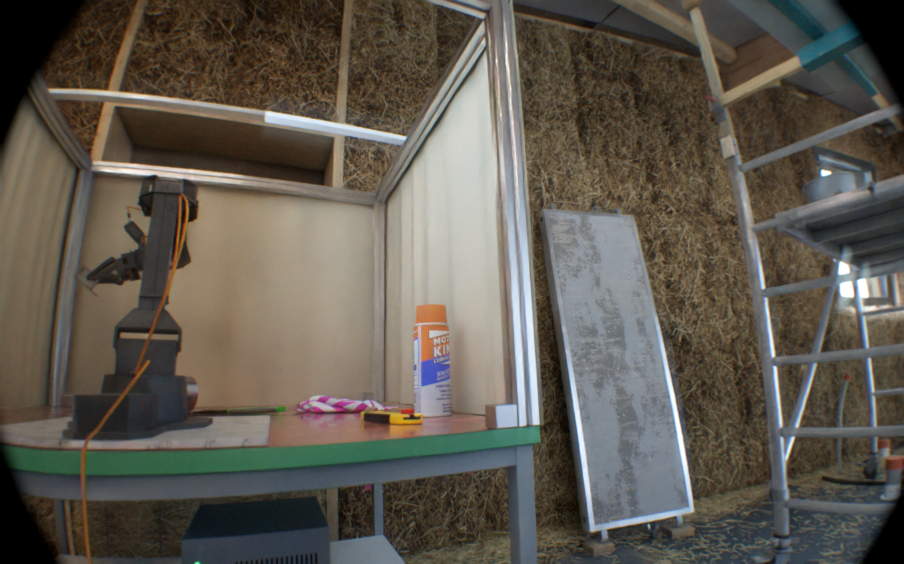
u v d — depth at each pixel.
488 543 1.909
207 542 0.760
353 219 1.742
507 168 0.743
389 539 1.736
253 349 1.505
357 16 2.150
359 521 1.696
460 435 0.614
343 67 2.036
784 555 1.297
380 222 1.743
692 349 2.448
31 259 1.049
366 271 1.730
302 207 1.670
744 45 2.860
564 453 2.149
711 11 2.576
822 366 2.720
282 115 1.216
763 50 2.724
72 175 1.269
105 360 1.297
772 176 2.930
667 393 2.076
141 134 1.782
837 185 1.472
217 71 1.797
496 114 0.788
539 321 2.243
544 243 2.272
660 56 2.857
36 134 0.992
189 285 1.443
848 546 1.399
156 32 1.693
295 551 0.823
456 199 1.062
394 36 2.227
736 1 0.691
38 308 1.103
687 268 2.571
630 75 2.835
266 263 1.580
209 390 1.425
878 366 2.814
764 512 2.007
